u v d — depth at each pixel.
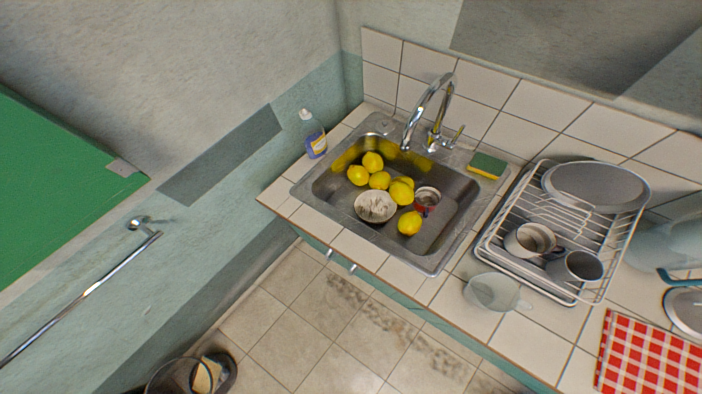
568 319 0.652
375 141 0.983
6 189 0.351
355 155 1.002
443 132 0.925
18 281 0.546
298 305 1.488
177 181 0.700
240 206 0.974
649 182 0.661
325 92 0.962
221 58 0.596
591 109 0.596
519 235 0.729
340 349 1.379
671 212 0.694
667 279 0.614
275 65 0.722
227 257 1.114
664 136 0.560
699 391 0.572
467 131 0.859
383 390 1.290
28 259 0.419
